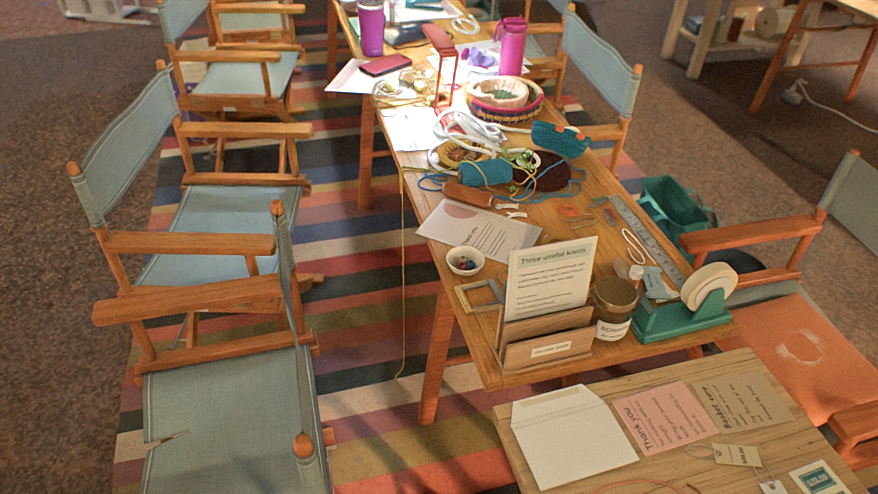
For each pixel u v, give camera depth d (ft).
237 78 8.265
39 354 6.189
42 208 8.119
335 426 5.669
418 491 5.195
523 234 4.055
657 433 2.974
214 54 7.102
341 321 6.699
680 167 9.403
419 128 5.123
